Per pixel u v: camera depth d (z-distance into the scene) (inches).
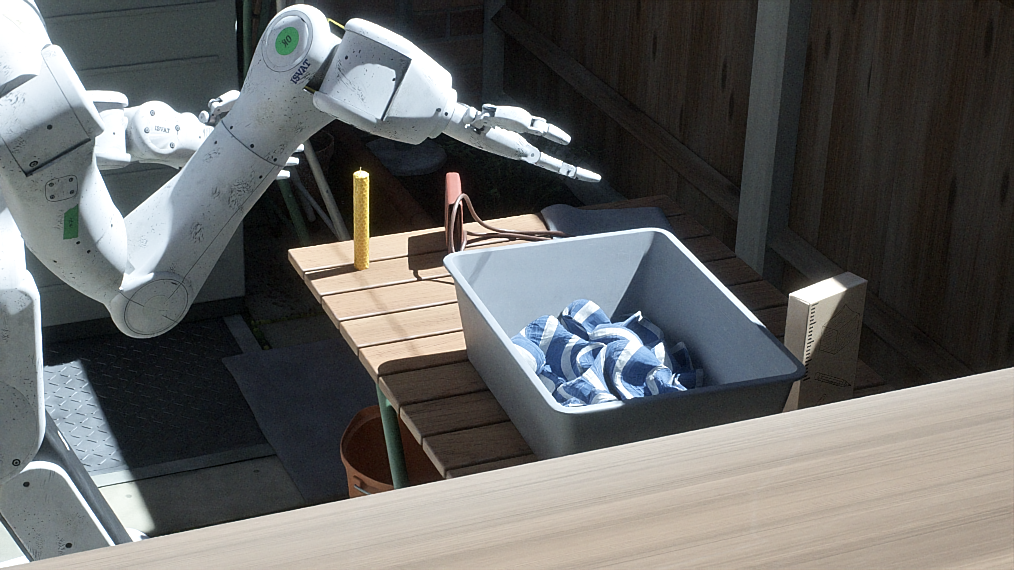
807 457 4.62
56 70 68.21
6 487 83.51
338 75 72.93
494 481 4.69
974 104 116.05
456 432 85.76
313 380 146.15
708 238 105.07
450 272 88.87
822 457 4.60
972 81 115.83
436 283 99.08
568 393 86.40
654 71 155.70
